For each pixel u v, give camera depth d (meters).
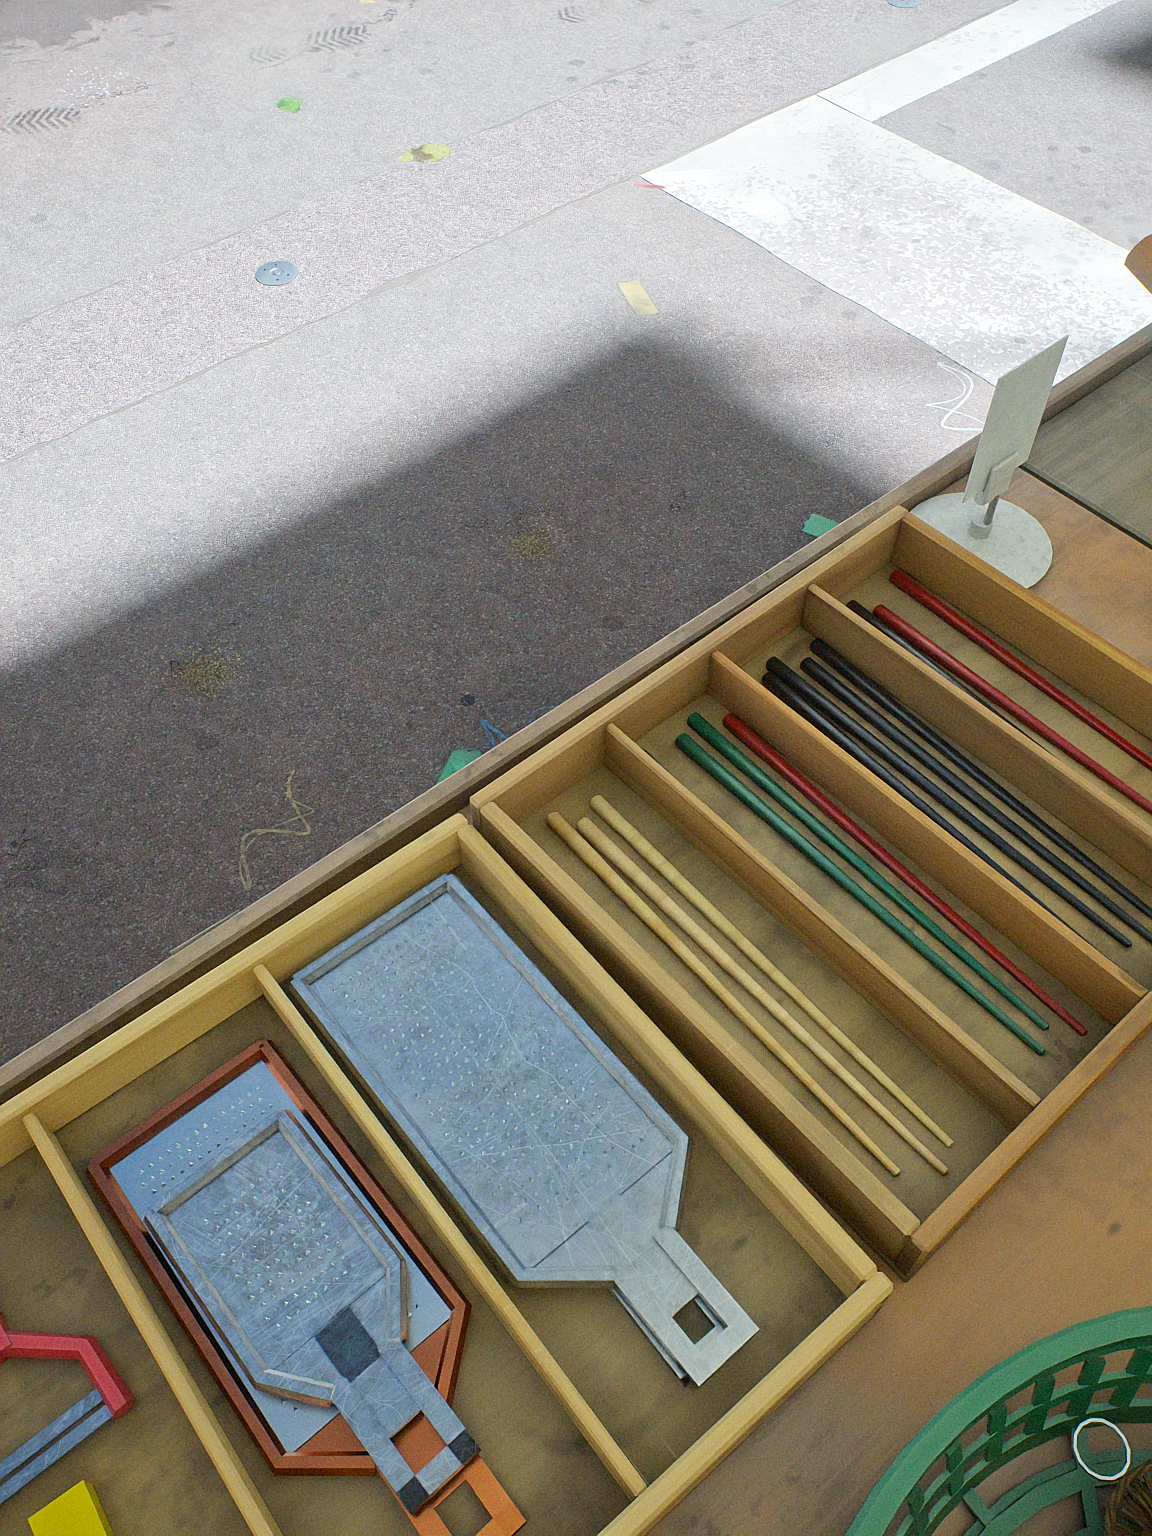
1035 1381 0.431
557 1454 0.454
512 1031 0.540
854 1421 0.463
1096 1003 0.550
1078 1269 0.494
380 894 0.574
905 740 0.638
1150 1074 0.541
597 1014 0.552
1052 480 0.770
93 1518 0.435
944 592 0.699
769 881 0.567
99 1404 0.466
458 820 0.583
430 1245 0.498
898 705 0.651
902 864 0.596
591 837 0.606
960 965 0.568
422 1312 0.481
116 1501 0.447
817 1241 0.477
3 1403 0.467
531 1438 0.457
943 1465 0.454
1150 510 0.752
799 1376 0.441
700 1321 0.480
